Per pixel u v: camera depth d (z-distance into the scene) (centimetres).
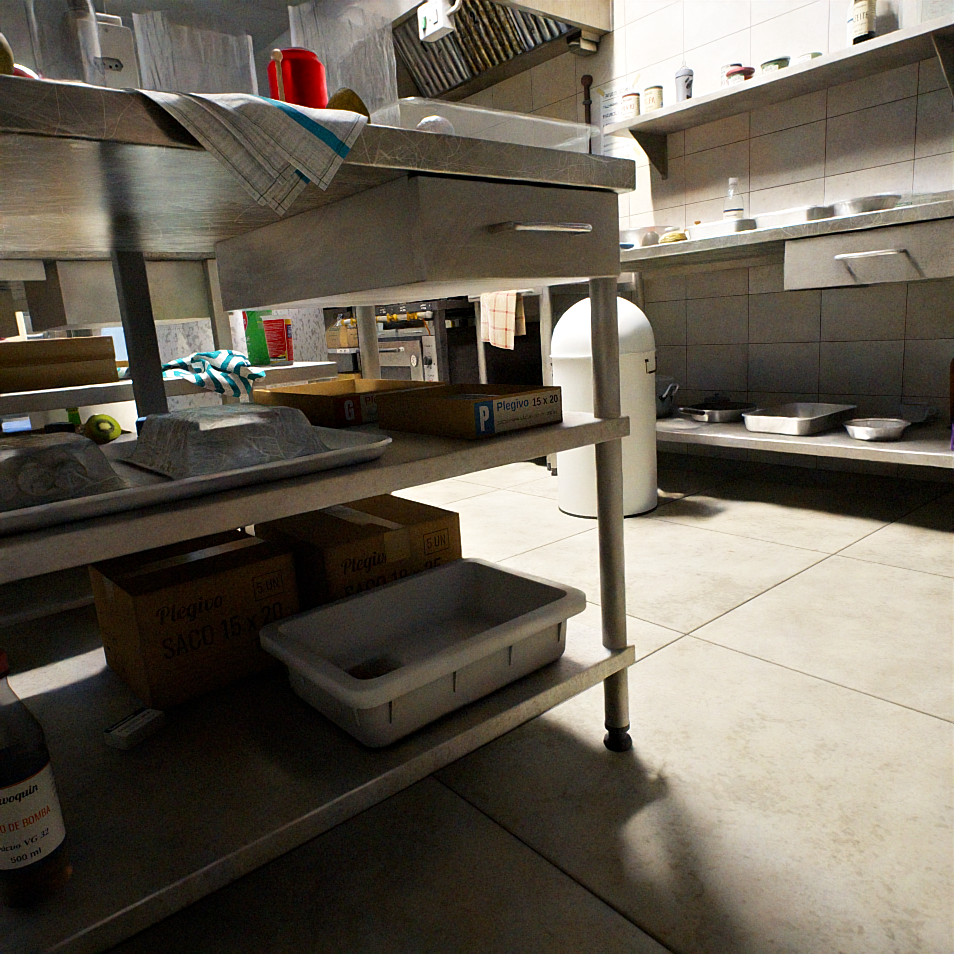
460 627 118.8
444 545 124.6
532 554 207.3
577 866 88.7
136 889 66.9
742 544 203.2
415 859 91.7
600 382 100.0
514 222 78.6
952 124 232.4
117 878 68.5
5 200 74.2
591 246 92.0
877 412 266.1
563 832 94.7
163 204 82.2
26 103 52.1
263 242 104.4
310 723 93.4
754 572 181.4
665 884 84.9
